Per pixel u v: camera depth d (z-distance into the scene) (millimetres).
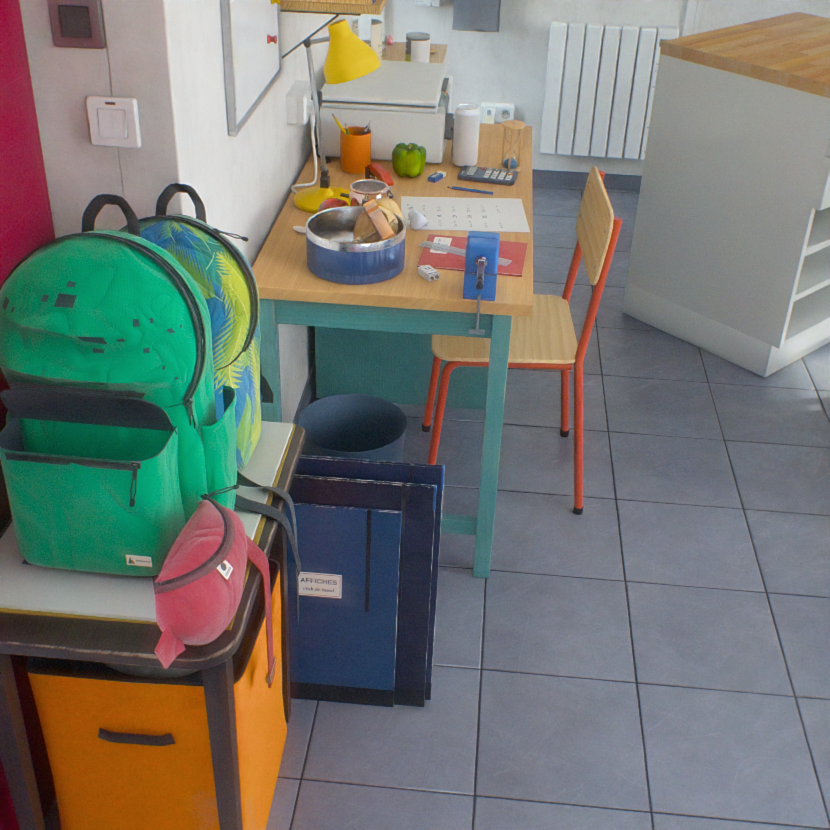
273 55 2406
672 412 3309
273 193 2576
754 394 3416
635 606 2565
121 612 1538
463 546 2734
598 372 3503
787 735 2247
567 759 2176
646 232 3670
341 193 2646
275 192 2598
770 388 3451
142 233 1726
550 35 4512
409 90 2903
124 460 1568
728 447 3155
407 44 3263
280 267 2338
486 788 2111
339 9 2436
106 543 1541
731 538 2796
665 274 3668
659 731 2245
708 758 2189
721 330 3571
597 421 3252
